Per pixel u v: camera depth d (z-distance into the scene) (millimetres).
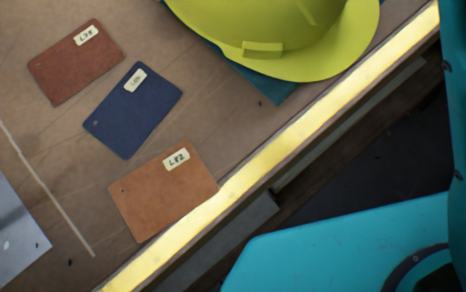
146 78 757
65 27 802
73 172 716
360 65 735
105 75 766
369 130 1376
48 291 662
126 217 685
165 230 677
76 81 764
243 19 674
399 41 743
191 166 702
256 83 738
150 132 726
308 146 706
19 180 719
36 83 771
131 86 753
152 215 683
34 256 679
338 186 1528
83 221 690
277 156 698
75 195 704
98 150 725
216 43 735
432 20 750
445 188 1499
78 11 810
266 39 699
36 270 673
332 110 714
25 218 699
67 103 755
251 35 695
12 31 808
